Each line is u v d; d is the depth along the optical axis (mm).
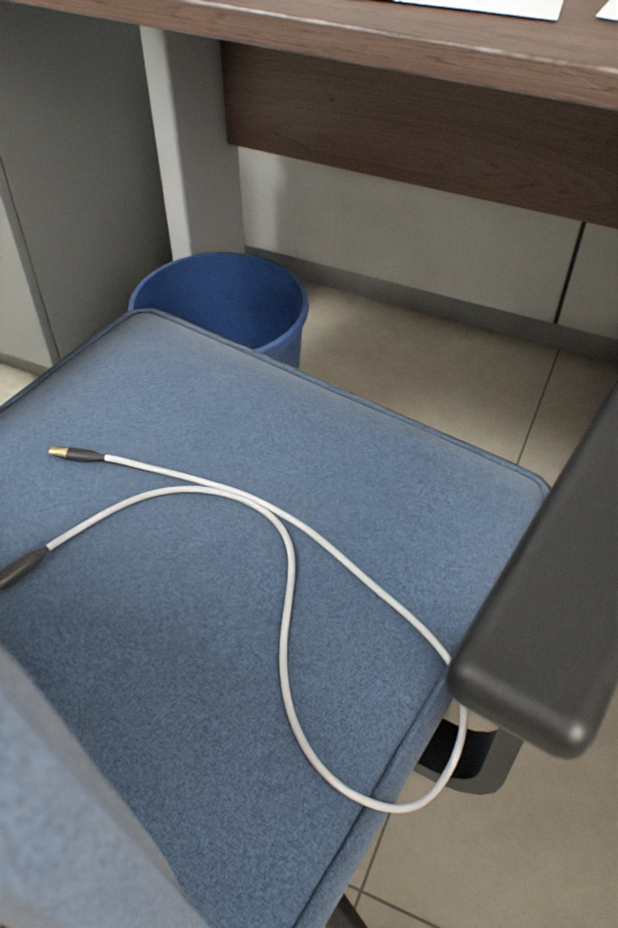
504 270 1417
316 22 547
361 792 488
